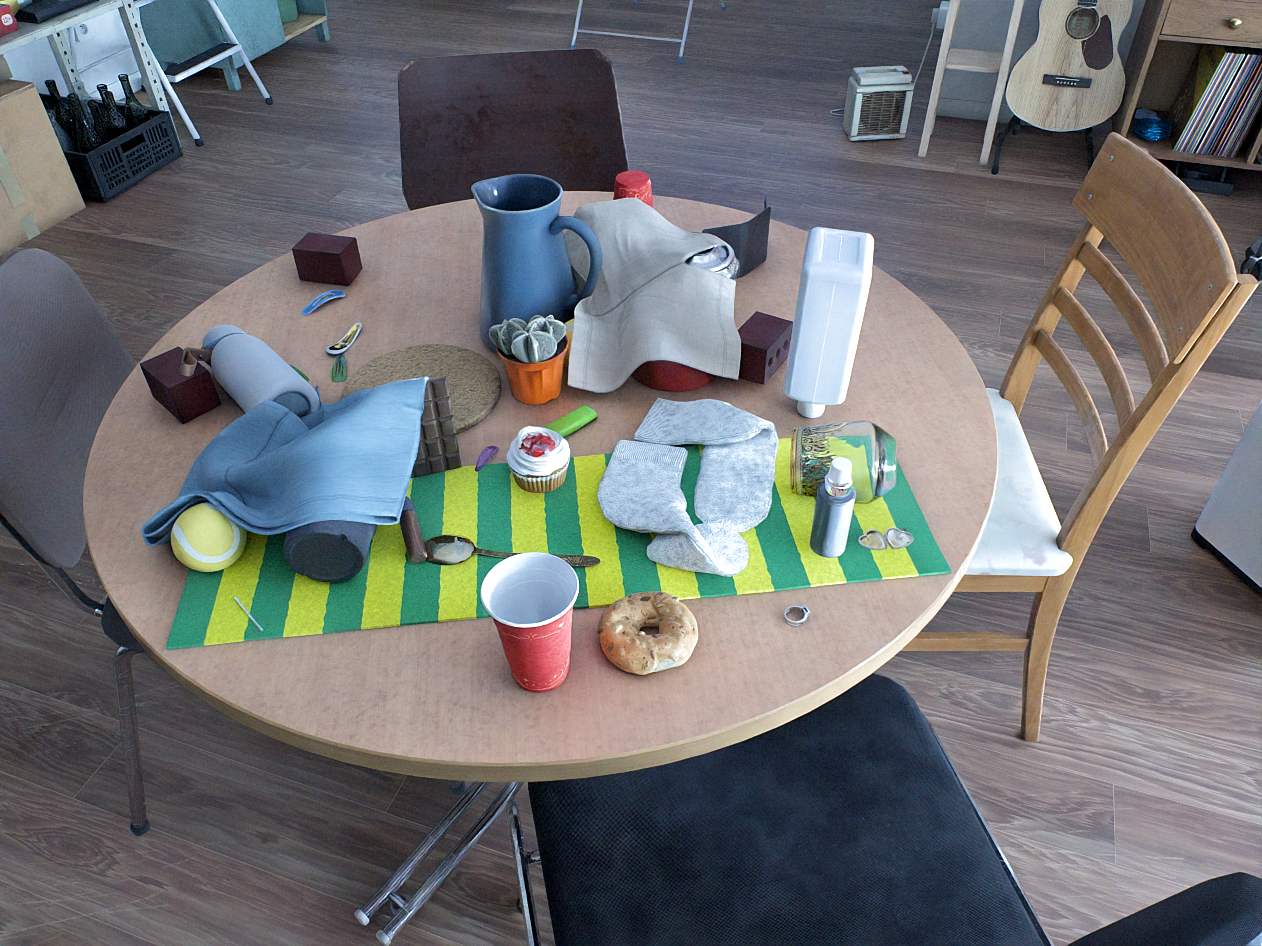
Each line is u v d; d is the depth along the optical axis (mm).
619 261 1223
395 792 1565
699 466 1046
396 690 832
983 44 3505
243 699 827
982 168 3341
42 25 2950
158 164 3384
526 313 1167
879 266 2836
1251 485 1810
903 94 3419
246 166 3425
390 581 924
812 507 995
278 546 961
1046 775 1574
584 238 1119
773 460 1043
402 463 934
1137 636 1788
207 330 1269
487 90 1802
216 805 1551
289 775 1590
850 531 968
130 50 3943
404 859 1479
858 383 1163
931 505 1000
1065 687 1704
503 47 4378
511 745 790
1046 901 1419
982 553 1319
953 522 980
